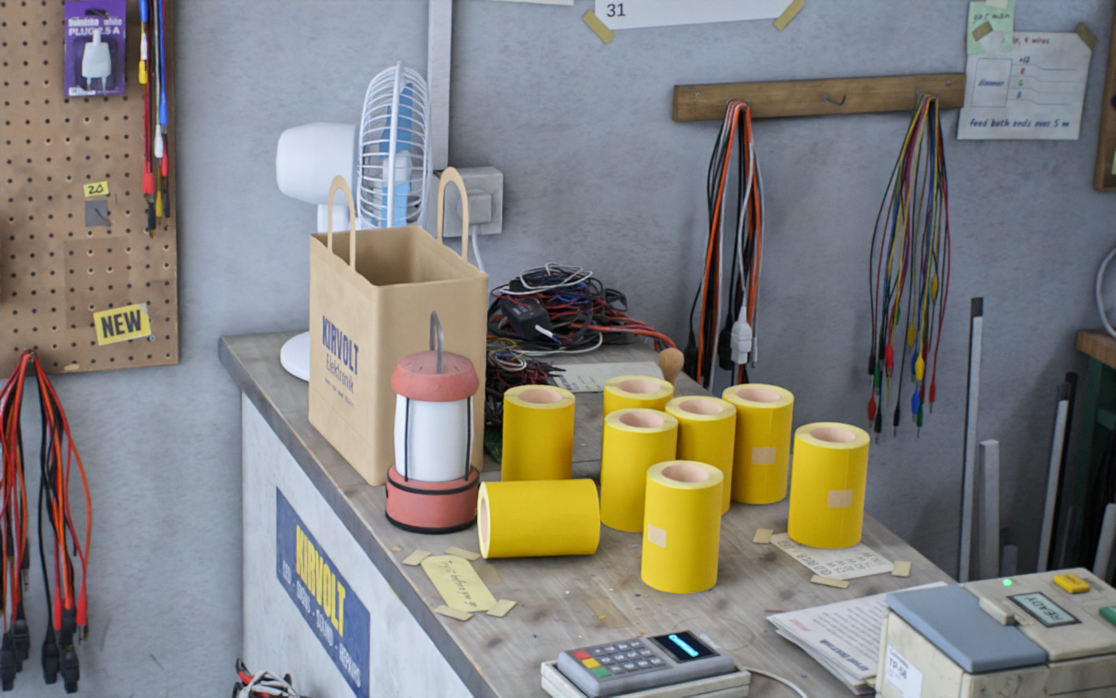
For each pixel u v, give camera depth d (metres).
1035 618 2.024
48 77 2.905
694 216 3.307
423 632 2.445
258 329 3.132
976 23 3.364
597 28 3.162
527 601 2.333
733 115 3.216
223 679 3.282
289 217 3.097
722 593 2.367
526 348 3.103
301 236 3.111
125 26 2.918
